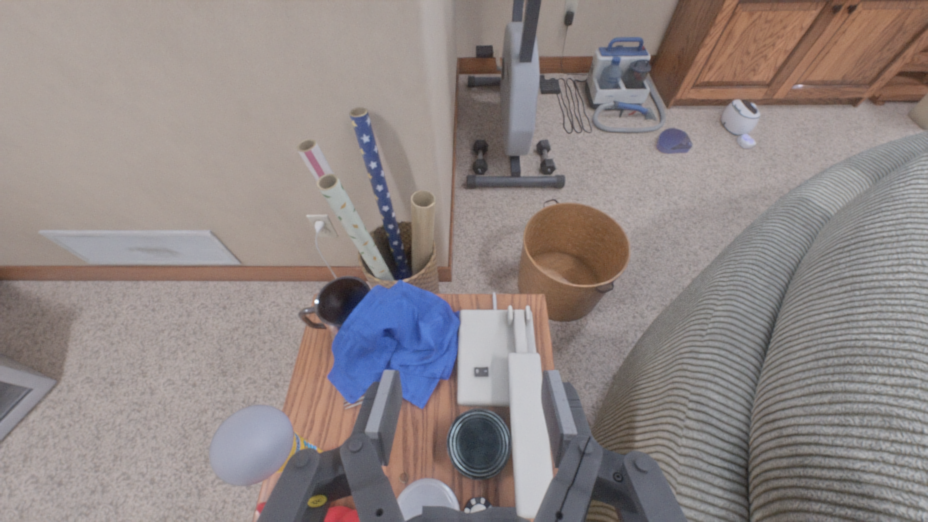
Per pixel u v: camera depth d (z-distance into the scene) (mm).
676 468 519
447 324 575
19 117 860
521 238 1588
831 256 544
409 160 953
